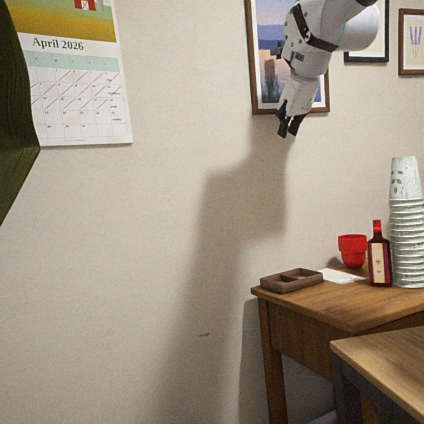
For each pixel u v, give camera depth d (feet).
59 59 3.148
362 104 4.765
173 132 3.638
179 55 3.637
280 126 4.026
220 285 3.949
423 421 1.843
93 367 3.396
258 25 3.995
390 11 4.884
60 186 3.203
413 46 5.072
